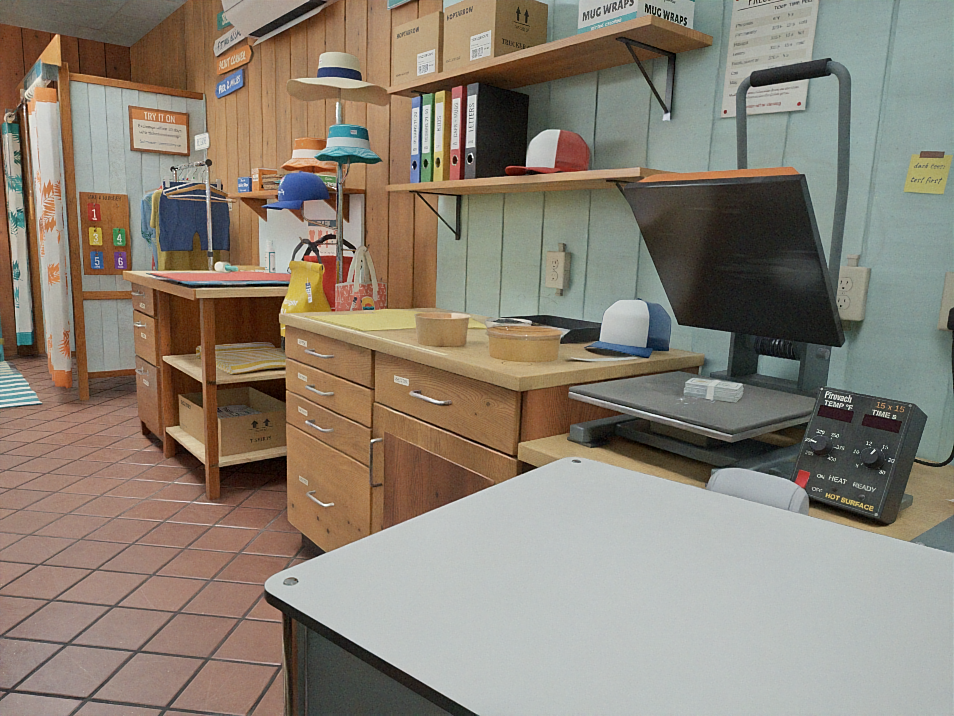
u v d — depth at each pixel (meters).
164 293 3.343
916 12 1.397
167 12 5.166
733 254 1.370
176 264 4.291
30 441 3.663
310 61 3.483
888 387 1.495
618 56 1.881
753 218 1.275
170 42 5.253
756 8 1.647
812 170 1.584
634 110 1.958
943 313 1.370
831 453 1.139
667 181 1.375
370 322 2.199
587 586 0.538
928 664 0.452
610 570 0.566
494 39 2.044
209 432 2.908
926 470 1.369
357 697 0.482
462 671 0.426
